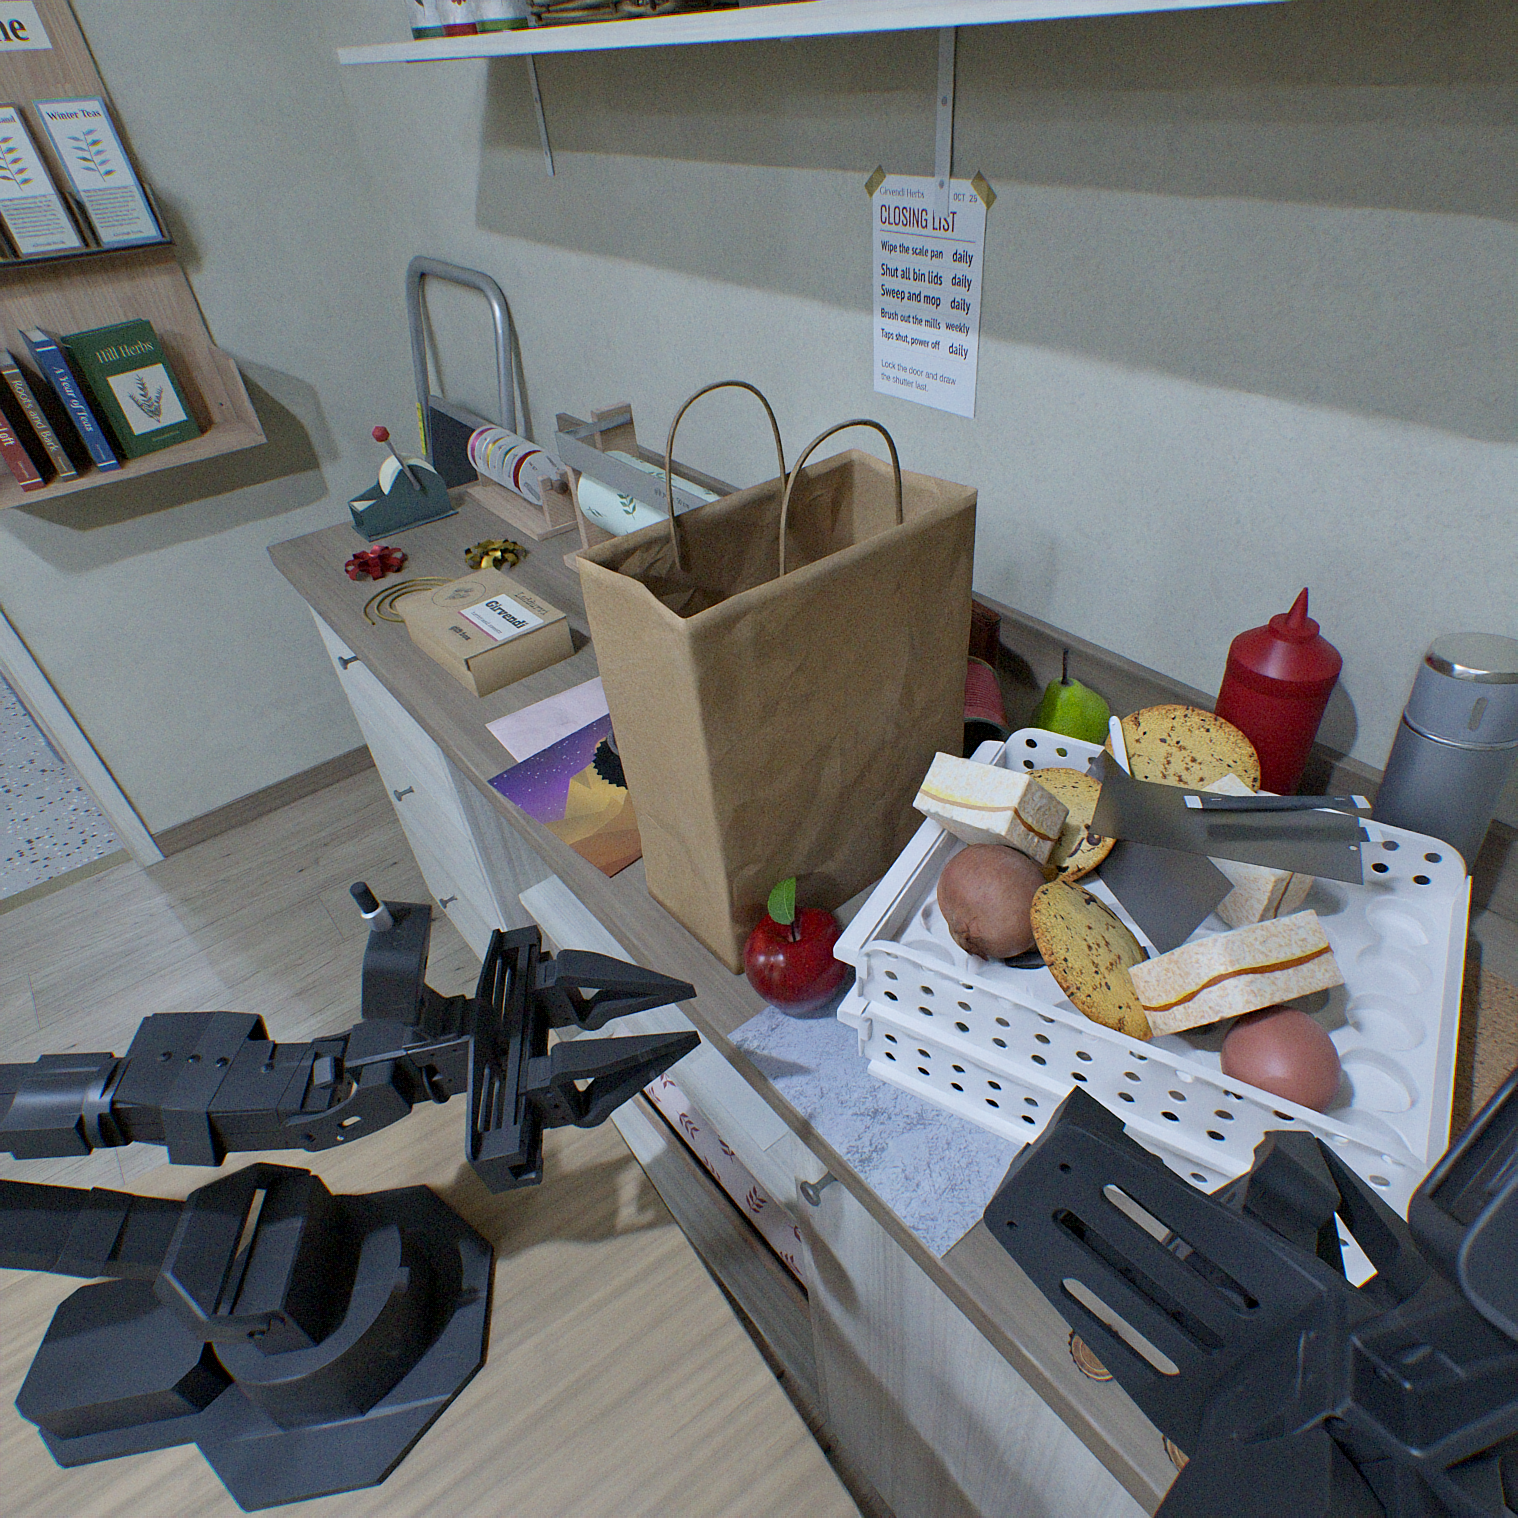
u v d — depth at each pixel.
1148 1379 0.225
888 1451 0.982
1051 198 0.795
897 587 0.657
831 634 0.634
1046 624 1.002
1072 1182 0.225
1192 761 0.662
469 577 1.205
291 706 2.303
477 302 1.764
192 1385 0.631
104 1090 0.481
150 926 2.082
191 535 2.000
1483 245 0.590
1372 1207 0.252
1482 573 0.668
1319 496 0.732
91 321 1.733
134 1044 0.507
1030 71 0.762
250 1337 0.573
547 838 0.884
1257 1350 0.208
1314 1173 0.244
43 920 2.116
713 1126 1.092
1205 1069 0.495
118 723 2.072
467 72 1.435
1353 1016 0.588
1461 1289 0.151
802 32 0.651
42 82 1.562
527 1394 0.650
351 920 2.062
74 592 1.912
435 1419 0.639
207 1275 0.567
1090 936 0.567
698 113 1.082
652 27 0.764
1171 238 0.733
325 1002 1.886
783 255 1.076
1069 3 0.508
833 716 0.675
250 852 2.260
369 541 1.445
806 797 0.697
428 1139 0.808
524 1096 0.478
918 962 0.565
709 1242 1.339
